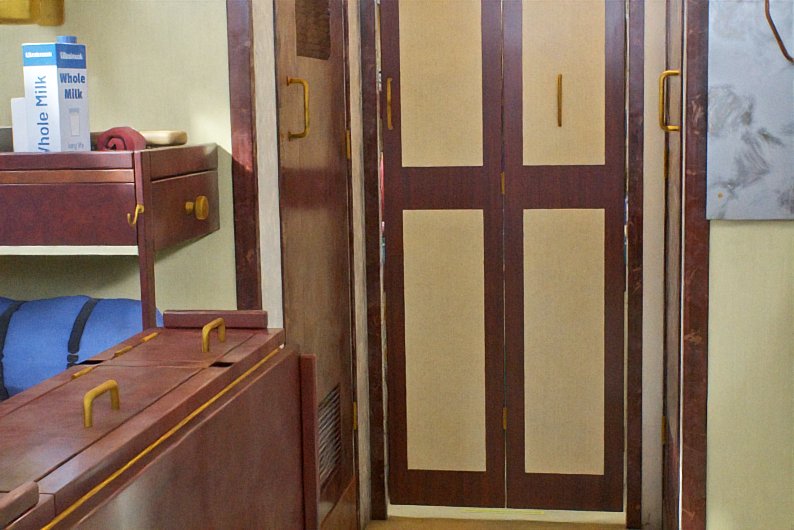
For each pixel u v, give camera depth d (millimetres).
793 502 1926
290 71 2226
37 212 1703
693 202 1888
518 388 2924
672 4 2437
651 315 2830
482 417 2946
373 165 2883
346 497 2700
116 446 994
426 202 2903
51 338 1816
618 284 2856
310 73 2378
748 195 1862
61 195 1695
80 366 1307
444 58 2852
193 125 2003
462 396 2947
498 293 2903
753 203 1863
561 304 2881
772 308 1894
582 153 2829
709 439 1936
